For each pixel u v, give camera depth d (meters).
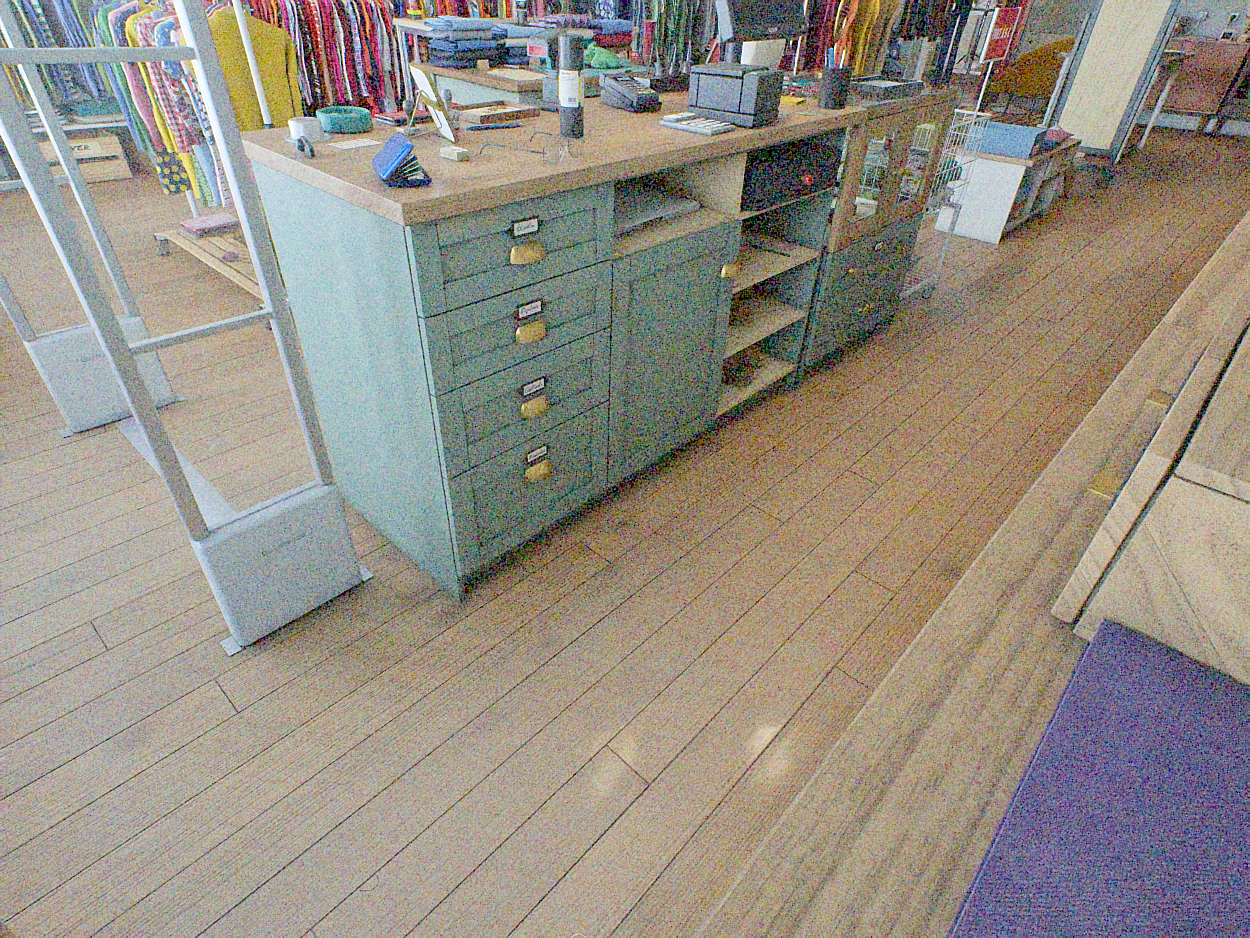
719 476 2.056
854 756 0.335
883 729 0.348
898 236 2.586
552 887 1.129
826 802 0.316
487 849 1.171
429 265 1.144
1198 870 0.278
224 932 1.065
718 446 2.187
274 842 1.170
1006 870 0.273
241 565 1.384
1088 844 0.283
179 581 1.633
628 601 1.636
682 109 1.837
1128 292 3.428
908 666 0.380
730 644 1.544
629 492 1.975
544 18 3.781
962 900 0.284
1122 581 0.374
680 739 1.350
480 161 1.279
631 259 1.512
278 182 1.346
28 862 1.138
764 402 2.424
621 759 1.313
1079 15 7.495
